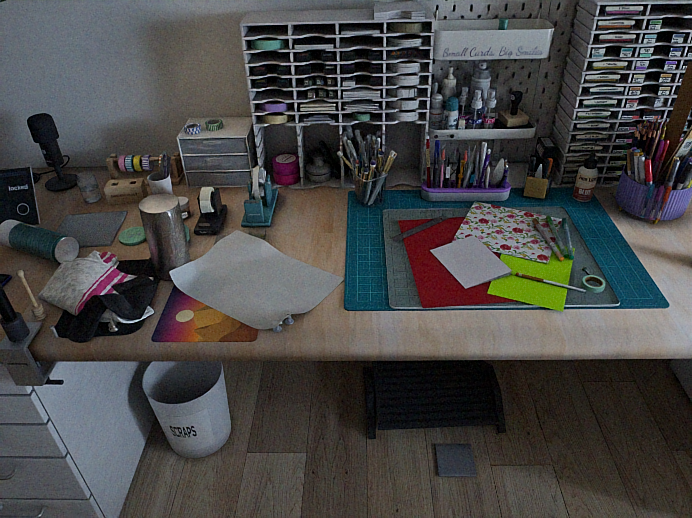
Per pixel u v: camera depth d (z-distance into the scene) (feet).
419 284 3.535
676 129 3.914
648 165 3.859
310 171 4.659
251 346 3.167
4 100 4.766
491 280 3.541
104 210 4.457
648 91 4.160
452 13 4.206
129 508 4.973
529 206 4.307
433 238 3.952
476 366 5.838
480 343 3.133
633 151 3.968
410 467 5.239
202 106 4.768
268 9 4.290
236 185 4.709
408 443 5.454
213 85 4.656
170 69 4.582
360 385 6.072
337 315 3.358
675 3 3.701
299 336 3.219
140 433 5.302
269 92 4.354
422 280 3.567
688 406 5.711
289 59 4.098
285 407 5.855
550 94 4.563
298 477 5.186
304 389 6.047
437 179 4.344
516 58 4.090
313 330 3.257
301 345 3.159
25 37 4.446
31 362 3.230
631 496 4.932
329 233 4.092
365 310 3.381
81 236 4.139
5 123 4.892
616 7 3.744
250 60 4.106
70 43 4.469
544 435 5.483
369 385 5.735
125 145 5.000
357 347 3.154
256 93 4.344
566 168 4.475
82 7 4.303
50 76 4.634
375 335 3.209
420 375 5.777
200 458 5.379
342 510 4.909
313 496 5.025
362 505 4.942
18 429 3.781
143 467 5.312
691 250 3.797
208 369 5.540
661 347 3.109
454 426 5.408
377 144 4.404
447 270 3.645
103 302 3.243
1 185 4.122
